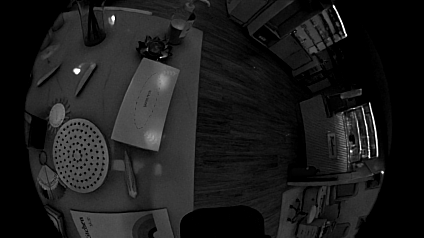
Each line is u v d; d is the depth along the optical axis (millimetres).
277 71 2469
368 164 1457
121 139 218
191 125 375
